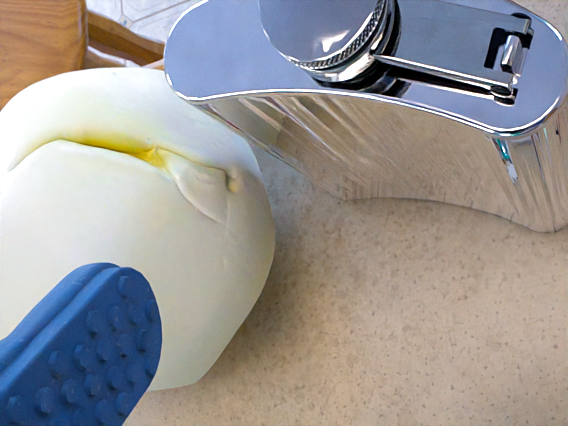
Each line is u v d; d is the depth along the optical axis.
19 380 0.084
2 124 0.228
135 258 0.201
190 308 0.213
